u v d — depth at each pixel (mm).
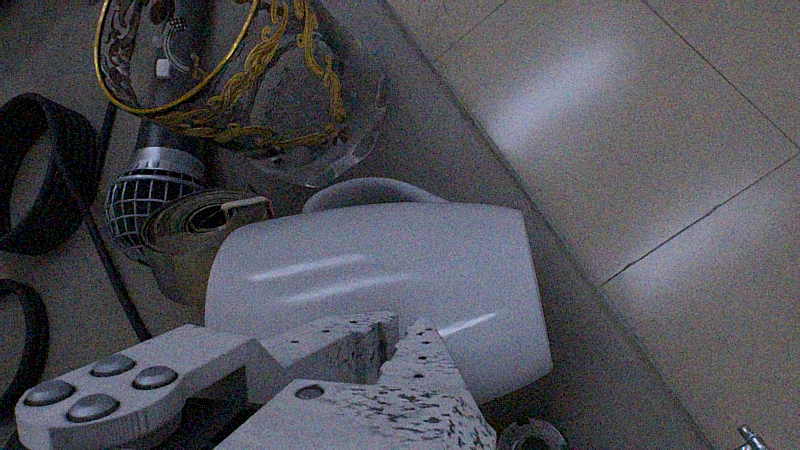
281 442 75
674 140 988
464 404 86
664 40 1036
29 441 76
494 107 1157
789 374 839
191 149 300
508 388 181
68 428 74
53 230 353
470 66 1205
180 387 85
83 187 356
